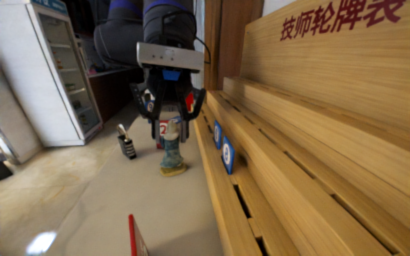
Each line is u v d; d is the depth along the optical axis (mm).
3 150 1476
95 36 334
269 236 137
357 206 110
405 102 129
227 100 416
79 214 191
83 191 1294
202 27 1377
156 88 244
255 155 199
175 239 169
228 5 1126
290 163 159
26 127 1672
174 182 250
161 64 190
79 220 183
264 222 149
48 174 1463
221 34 1222
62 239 161
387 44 138
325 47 207
